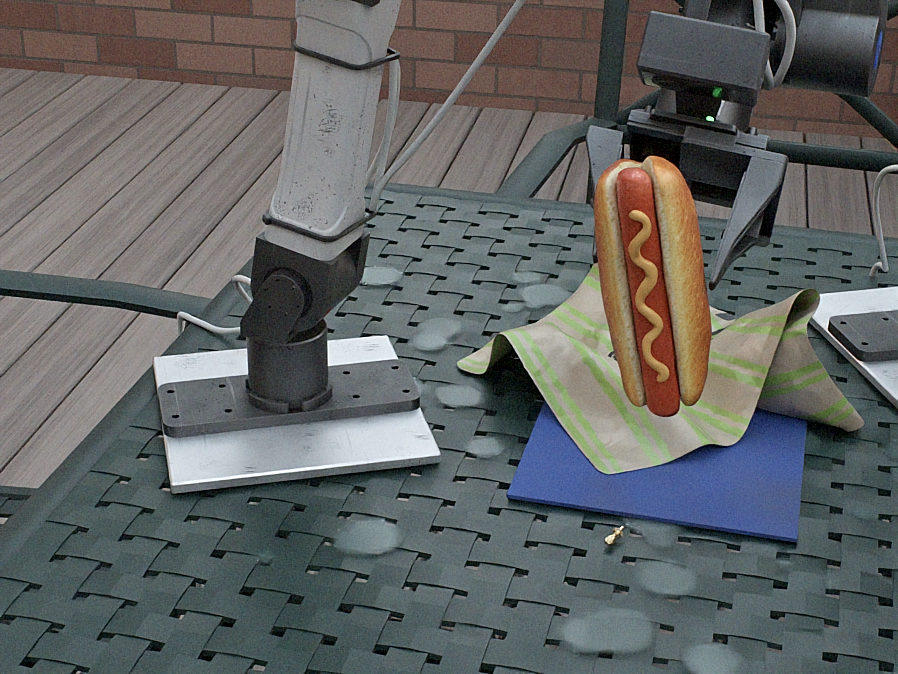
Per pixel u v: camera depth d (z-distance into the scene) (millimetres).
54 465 2466
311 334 1141
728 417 1169
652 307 816
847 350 1283
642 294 809
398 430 1149
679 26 803
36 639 937
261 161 3745
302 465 1101
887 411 1214
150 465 1120
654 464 1121
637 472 1113
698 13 821
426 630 951
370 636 945
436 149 3848
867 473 1128
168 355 1274
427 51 4121
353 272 1126
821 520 1070
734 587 1000
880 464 1142
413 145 1076
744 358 1172
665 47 804
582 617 968
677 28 803
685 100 856
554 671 919
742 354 1176
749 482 1104
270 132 3938
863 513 1076
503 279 1426
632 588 996
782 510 1072
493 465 1128
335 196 1059
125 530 1046
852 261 1479
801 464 1128
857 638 952
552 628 957
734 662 926
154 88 4249
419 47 4120
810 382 1154
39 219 3389
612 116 2062
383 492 1094
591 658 930
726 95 821
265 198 3526
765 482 1104
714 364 1194
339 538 1036
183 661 921
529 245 1508
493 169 3726
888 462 1144
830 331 1309
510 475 1118
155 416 1184
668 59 804
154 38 4262
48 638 939
